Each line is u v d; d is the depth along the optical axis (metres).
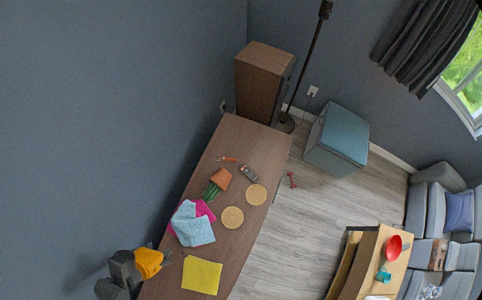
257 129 0.858
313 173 1.380
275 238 1.192
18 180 0.128
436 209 0.704
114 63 0.296
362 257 0.787
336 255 1.088
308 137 1.514
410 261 0.736
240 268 0.610
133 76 0.374
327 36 0.765
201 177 0.771
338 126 1.077
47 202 0.206
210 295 0.559
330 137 1.048
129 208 0.548
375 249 0.699
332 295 0.866
